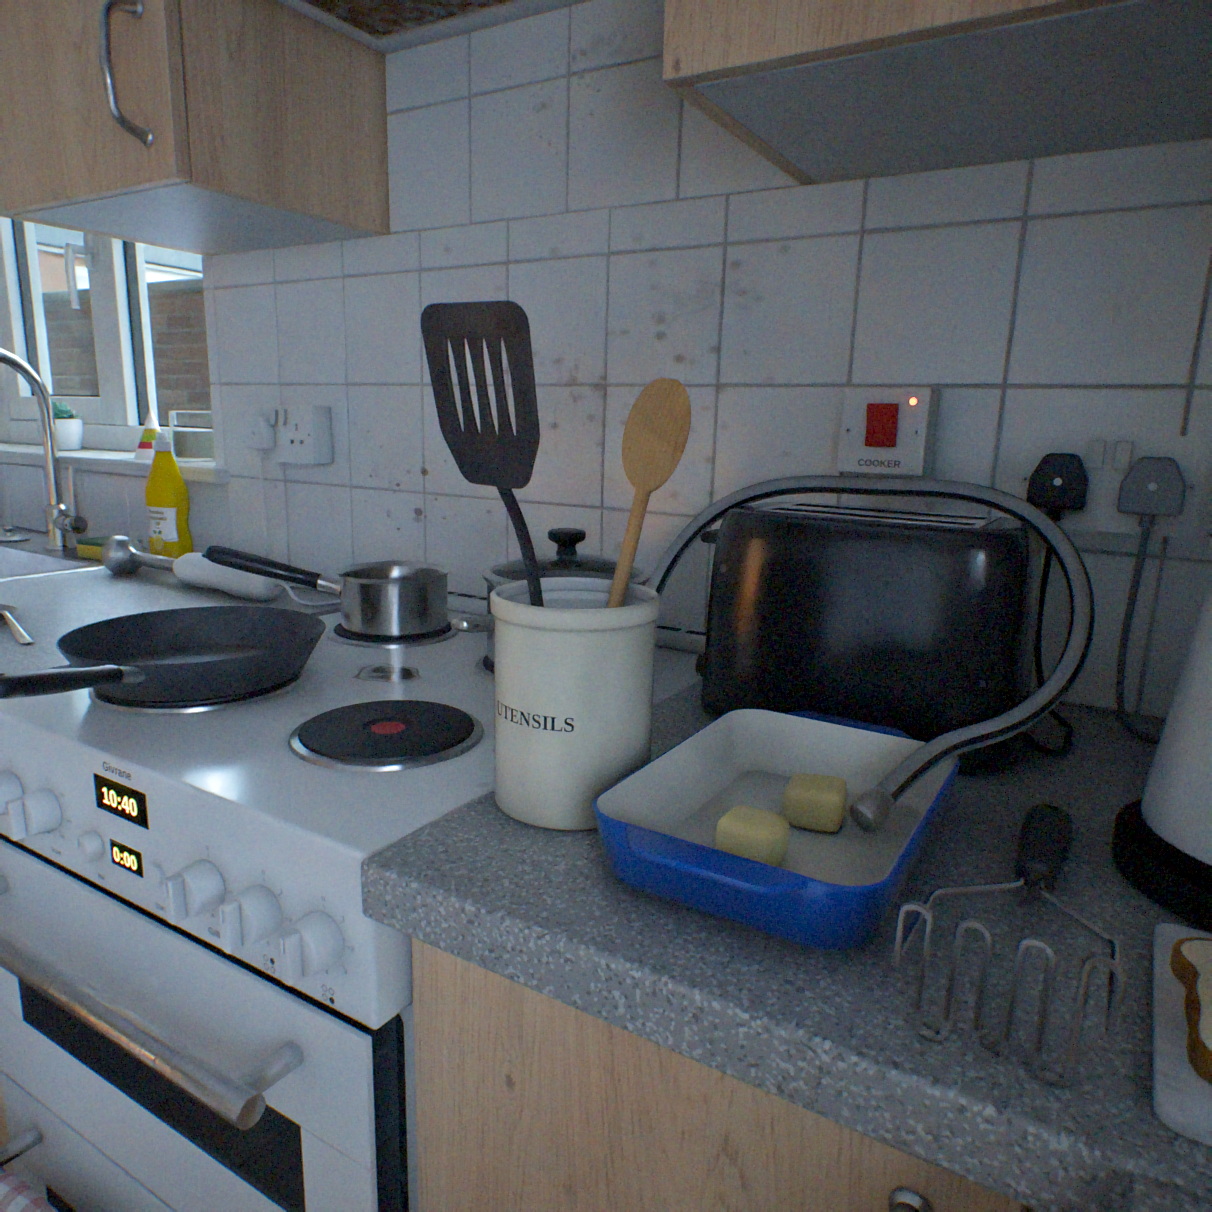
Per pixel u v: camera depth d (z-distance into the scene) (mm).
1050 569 853
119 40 963
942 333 867
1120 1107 346
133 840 680
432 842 546
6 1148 838
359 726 735
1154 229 764
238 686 796
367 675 907
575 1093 513
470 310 455
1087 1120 339
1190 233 751
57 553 1570
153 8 926
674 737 741
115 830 693
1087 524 793
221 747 701
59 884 747
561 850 540
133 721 754
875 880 506
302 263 1314
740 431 996
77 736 716
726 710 765
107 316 1860
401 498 1290
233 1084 558
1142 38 555
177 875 607
